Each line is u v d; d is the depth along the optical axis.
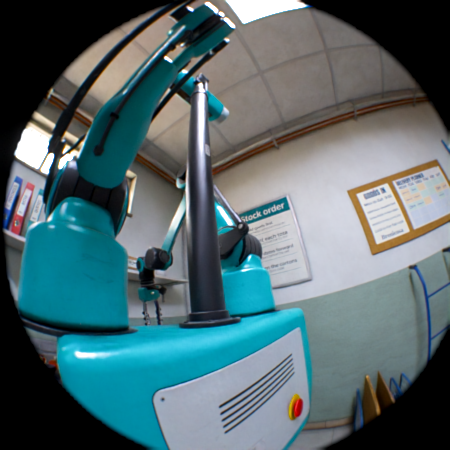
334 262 1.189
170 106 1.268
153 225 1.654
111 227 0.185
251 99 1.323
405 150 1.069
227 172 1.977
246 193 1.758
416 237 0.904
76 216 0.143
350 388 0.803
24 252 0.095
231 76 1.110
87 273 0.127
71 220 0.136
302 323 0.310
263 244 1.498
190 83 0.513
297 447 0.576
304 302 1.206
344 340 0.974
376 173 1.185
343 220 1.240
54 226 0.114
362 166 1.262
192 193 0.302
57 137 0.116
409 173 1.014
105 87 0.914
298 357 0.248
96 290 0.130
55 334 0.076
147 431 0.057
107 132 0.153
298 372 0.231
